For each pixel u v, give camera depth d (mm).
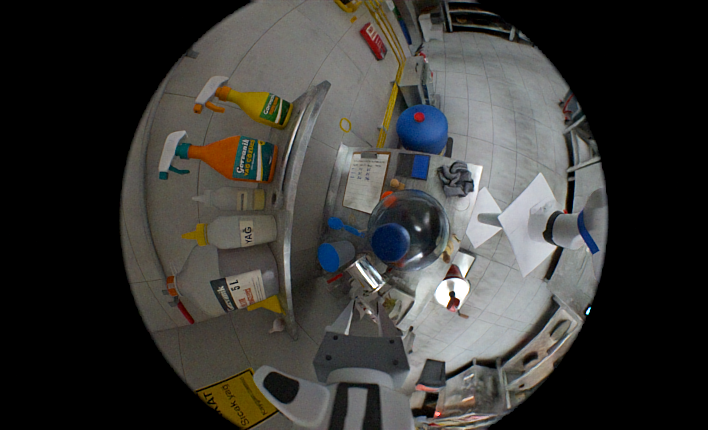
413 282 495
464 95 786
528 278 539
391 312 409
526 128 448
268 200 269
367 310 192
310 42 187
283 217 214
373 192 581
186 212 150
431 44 713
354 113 602
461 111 865
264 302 285
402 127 726
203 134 133
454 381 577
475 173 349
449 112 944
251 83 167
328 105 453
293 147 194
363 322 554
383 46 394
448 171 373
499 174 762
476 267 920
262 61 138
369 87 586
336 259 526
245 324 294
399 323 496
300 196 541
